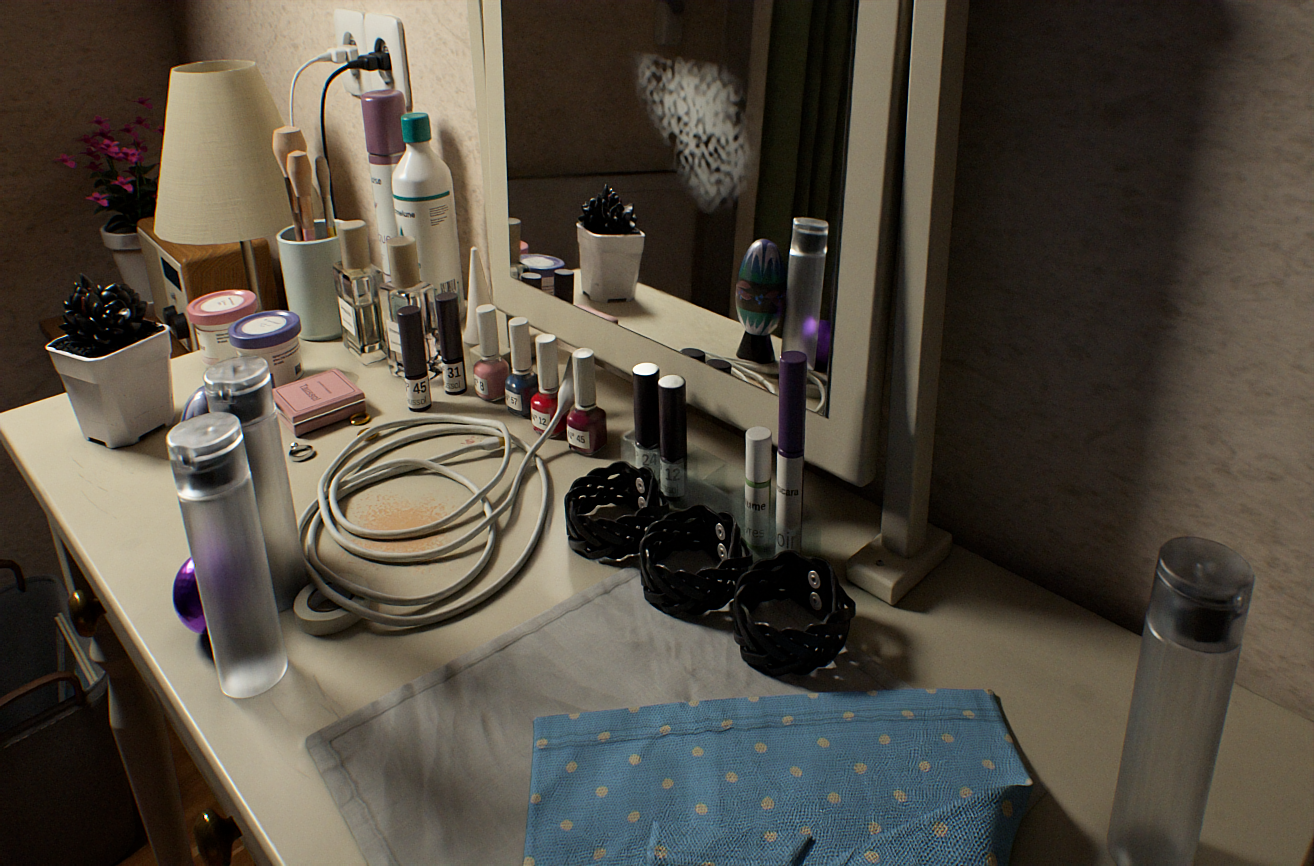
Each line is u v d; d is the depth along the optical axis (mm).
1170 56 502
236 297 950
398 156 1019
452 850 460
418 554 658
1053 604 611
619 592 627
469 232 1066
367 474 751
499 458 780
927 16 519
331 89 1226
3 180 1474
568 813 474
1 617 1568
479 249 1060
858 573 624
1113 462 582
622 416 838
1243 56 478
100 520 712
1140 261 540
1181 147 510
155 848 1017
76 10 1492
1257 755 503
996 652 574
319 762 508
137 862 1469
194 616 578
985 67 578
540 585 636
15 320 1527
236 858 1472
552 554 666
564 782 490
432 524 689
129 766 974
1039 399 607
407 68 1074
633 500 709
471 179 1035
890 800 477
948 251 571
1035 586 626
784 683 552
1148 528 576
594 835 463
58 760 1353
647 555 608
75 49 1502
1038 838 462
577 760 503
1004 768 492
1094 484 595
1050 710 533
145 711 962
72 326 775
